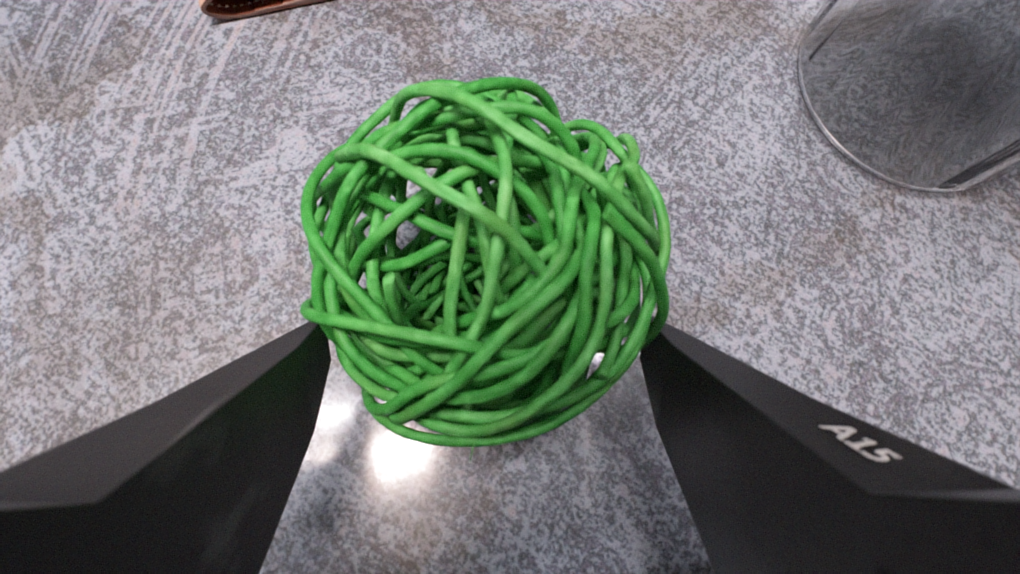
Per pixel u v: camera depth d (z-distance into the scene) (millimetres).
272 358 85
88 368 126
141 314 130
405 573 117
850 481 55
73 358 127
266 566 116
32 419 123
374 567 117
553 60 155
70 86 147
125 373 126
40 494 52
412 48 155
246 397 75
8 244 134
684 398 88
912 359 135
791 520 64
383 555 118
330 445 124
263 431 80
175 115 146
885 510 51
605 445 126
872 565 53
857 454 59
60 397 124
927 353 135
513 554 119
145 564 57
